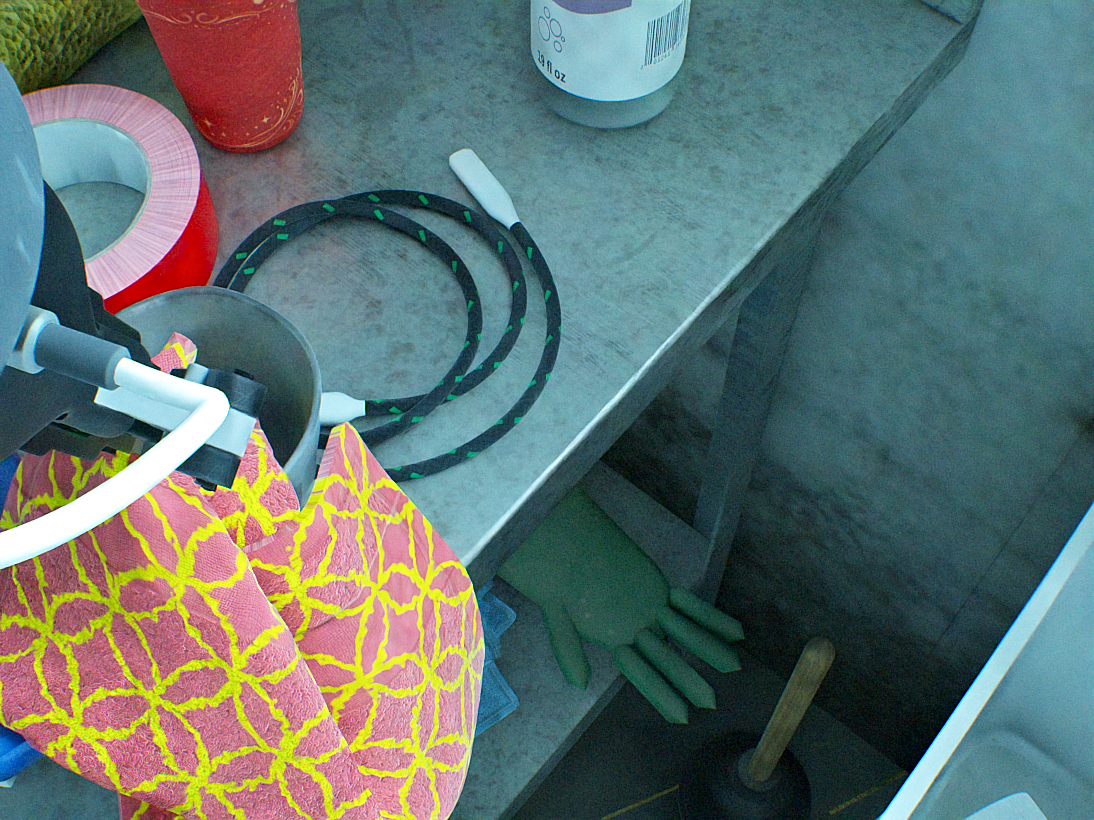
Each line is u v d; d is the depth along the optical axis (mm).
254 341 457
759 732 1373
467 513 496
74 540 396
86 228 562
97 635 401
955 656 1118
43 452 297
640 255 556
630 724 1377
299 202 569
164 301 445
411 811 449
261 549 399
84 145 555
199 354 466
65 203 569
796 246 766
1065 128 664
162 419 287
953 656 1120
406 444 510
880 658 1215
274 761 409
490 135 589
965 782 797
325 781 414
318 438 457
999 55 662
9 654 410
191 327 455
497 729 1088
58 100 548
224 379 295
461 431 514
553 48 559
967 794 793
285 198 570
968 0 615
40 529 181
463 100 599
